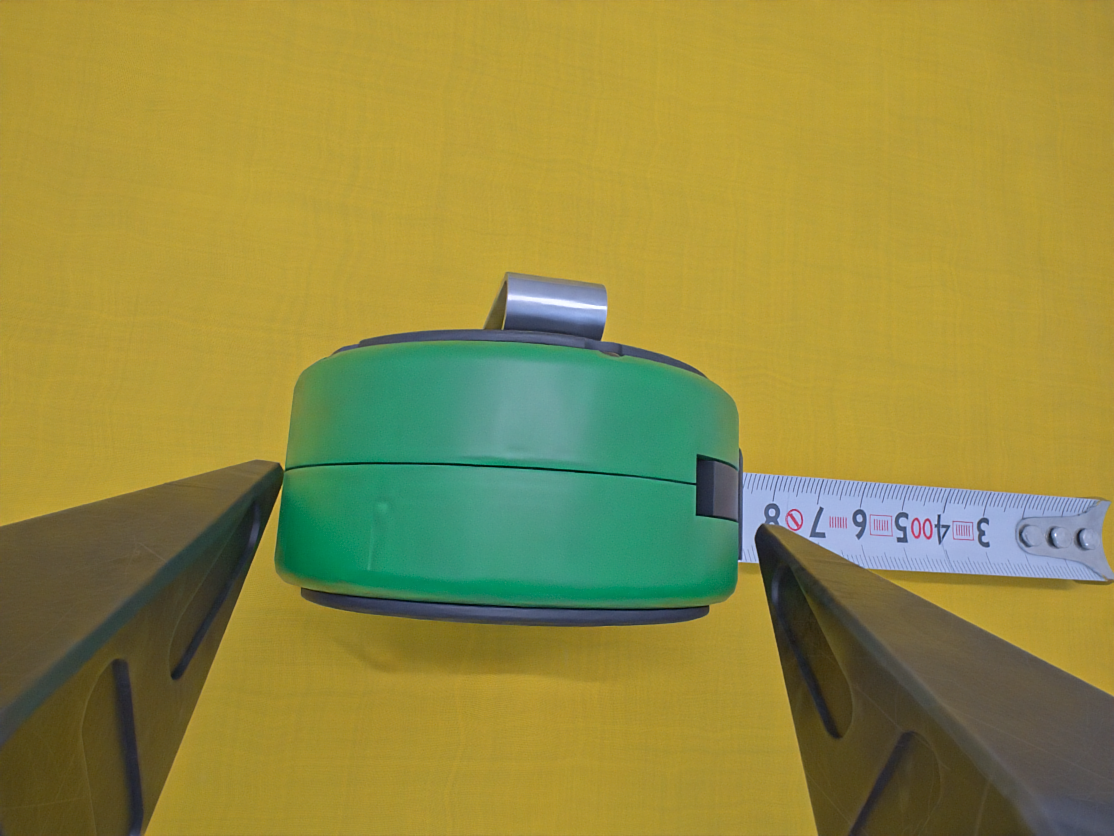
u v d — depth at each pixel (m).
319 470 0.082
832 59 0.183
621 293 0.160
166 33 0.146
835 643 0.084
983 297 0.182
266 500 0.095
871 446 0.168
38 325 0.132
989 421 0.177
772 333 0.167
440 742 0.137
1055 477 0.178
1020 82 0.196
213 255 0.141
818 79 0.181
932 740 0.065
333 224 0.148
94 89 0.141
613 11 0.171
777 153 0.175
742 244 0.169
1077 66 0.201
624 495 0.077
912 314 0.176
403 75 0.156
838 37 0.184
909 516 0.158
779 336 0.167
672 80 0.171
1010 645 0.082
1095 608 0.175
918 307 0.177
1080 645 0.172
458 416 0.076
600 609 0.080
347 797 0.132
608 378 0.078
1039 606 0.171
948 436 0.173
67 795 0.054
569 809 0.140
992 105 0.192
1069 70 0.200
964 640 0.081
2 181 0.135
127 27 0.144
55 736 0.051
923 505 0.158
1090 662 0.172
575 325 0.087
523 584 0.073
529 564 0.073
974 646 0.080
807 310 0.170
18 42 0.139
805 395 0.166
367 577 0.075
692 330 0.162
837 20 0.185
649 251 0.163
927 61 0.190
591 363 0.078
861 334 0.172
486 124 0.159
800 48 0.181
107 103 0.141
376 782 0.133
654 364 0.082
